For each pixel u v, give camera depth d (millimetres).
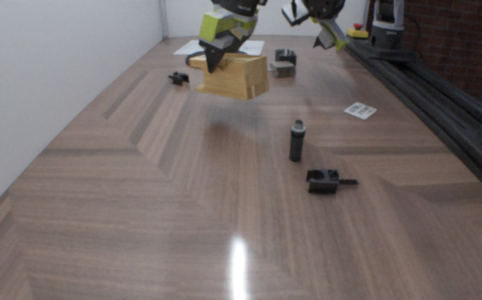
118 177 359
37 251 253
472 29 1507
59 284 224
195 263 253
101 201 320
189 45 977
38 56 392
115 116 511
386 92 605
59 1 429
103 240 272
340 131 455
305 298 222
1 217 288
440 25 1502
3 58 319
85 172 367
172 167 378
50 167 376
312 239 276
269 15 1070
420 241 265
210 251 265
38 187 338
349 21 1075
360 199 322
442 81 588
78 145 427
